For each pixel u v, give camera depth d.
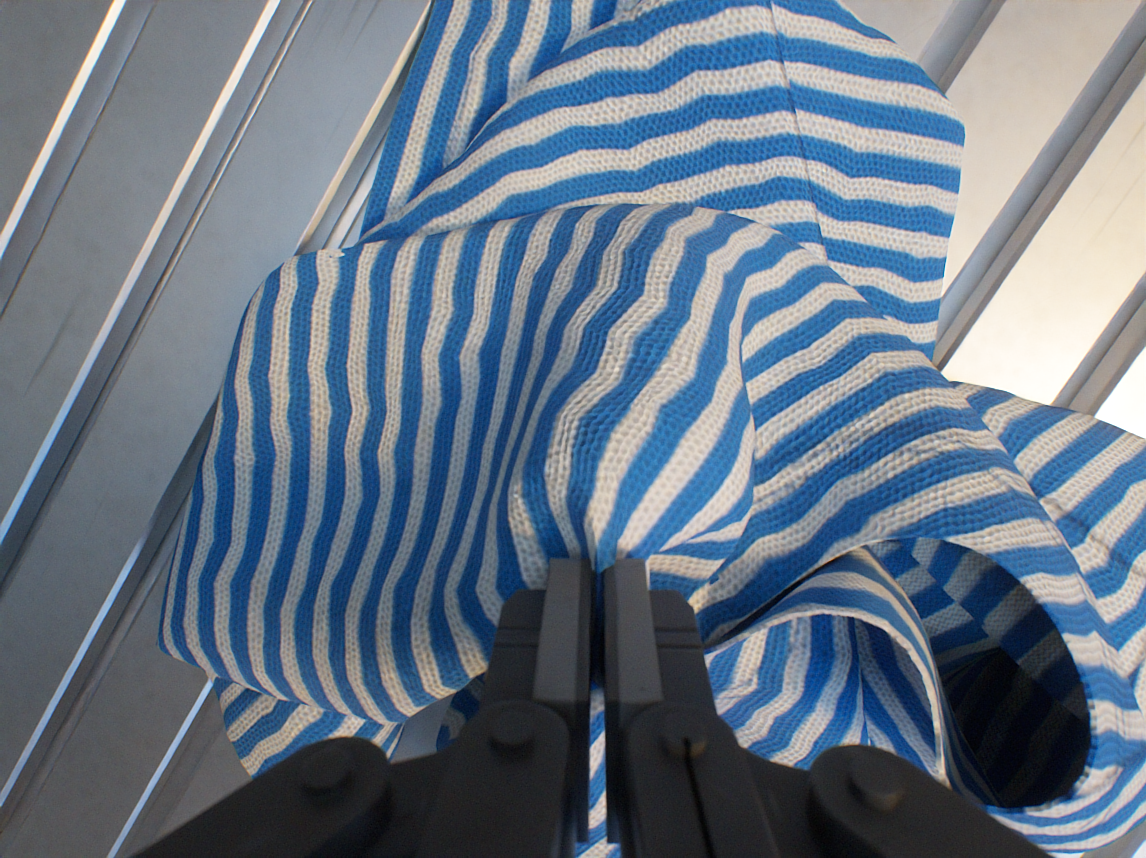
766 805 0.075
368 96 0.196
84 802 0.223
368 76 0.196
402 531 0.161
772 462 0.157
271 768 0.074
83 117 0.210
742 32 0.153
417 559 0.153
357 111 0.197
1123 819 0.139
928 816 0.068
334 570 0.166
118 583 0.216
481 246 0.165
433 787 0.078
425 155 0.191
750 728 0.175
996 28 0.181
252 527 0.180
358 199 0.211
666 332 0.134
